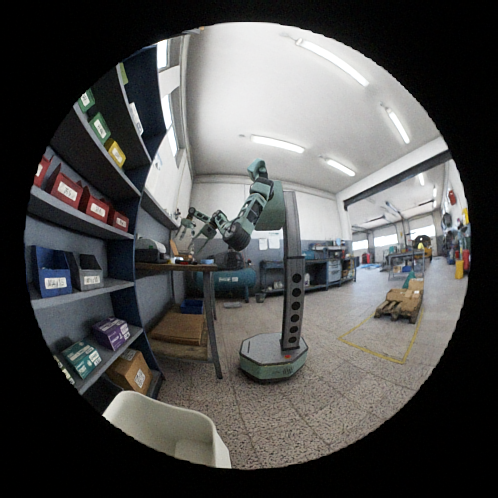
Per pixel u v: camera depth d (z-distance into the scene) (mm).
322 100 1029
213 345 720
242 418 270
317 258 3966
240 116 1768
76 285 151
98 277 276
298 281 842
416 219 4066
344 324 1339
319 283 3884
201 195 3754
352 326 1199
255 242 3923
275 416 271
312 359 845
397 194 3064
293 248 880
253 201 663
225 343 1315
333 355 794
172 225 1802
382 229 8447
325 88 713
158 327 929
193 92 980
